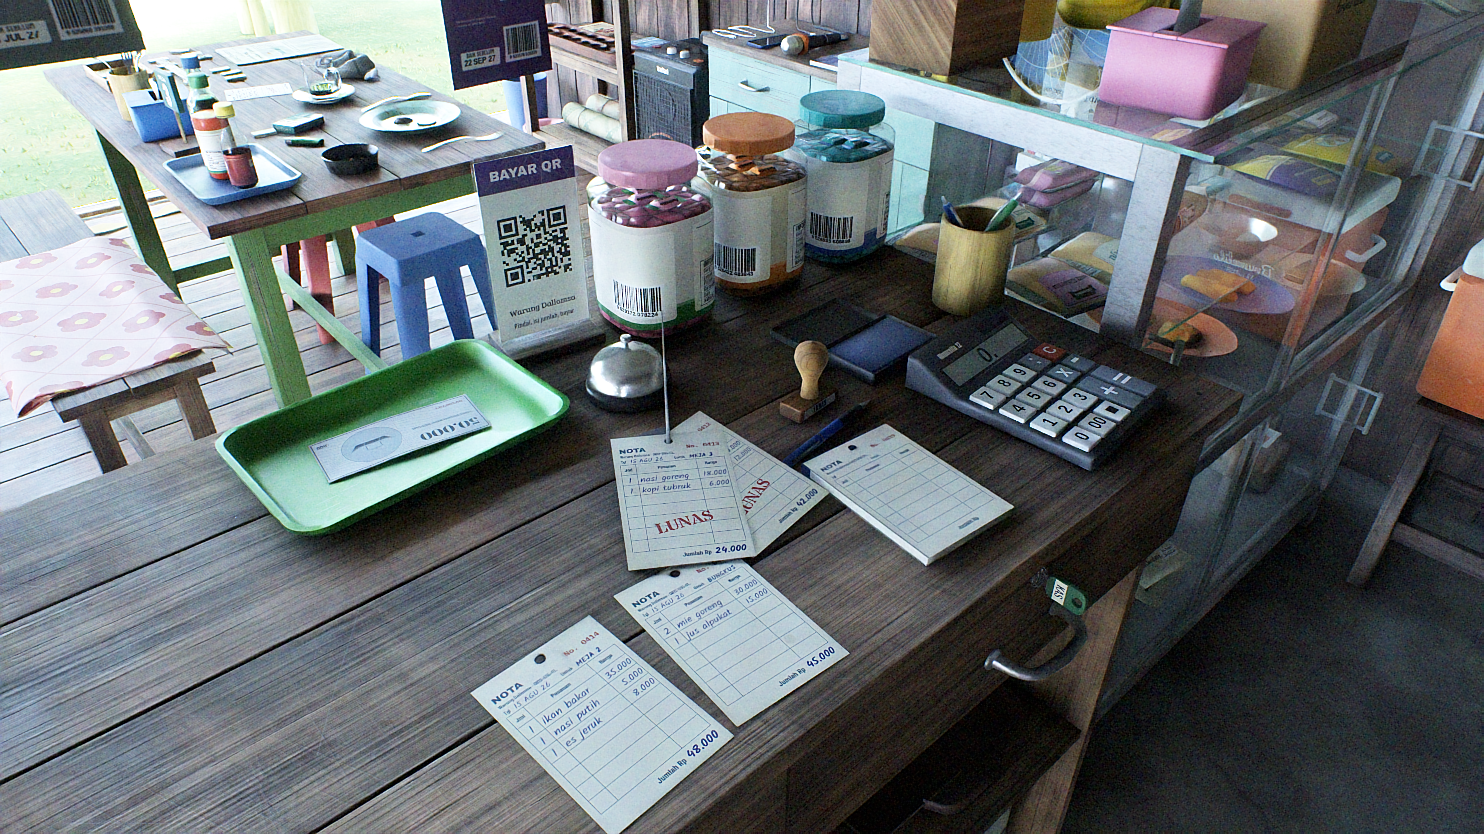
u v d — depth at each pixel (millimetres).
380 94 2400
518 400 939
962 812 1149
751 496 812
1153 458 872
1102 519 834
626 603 720
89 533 783
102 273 2225
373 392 944
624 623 705
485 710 641
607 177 959
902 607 719
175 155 2013
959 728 1243
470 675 665
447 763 606
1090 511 811
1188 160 954
